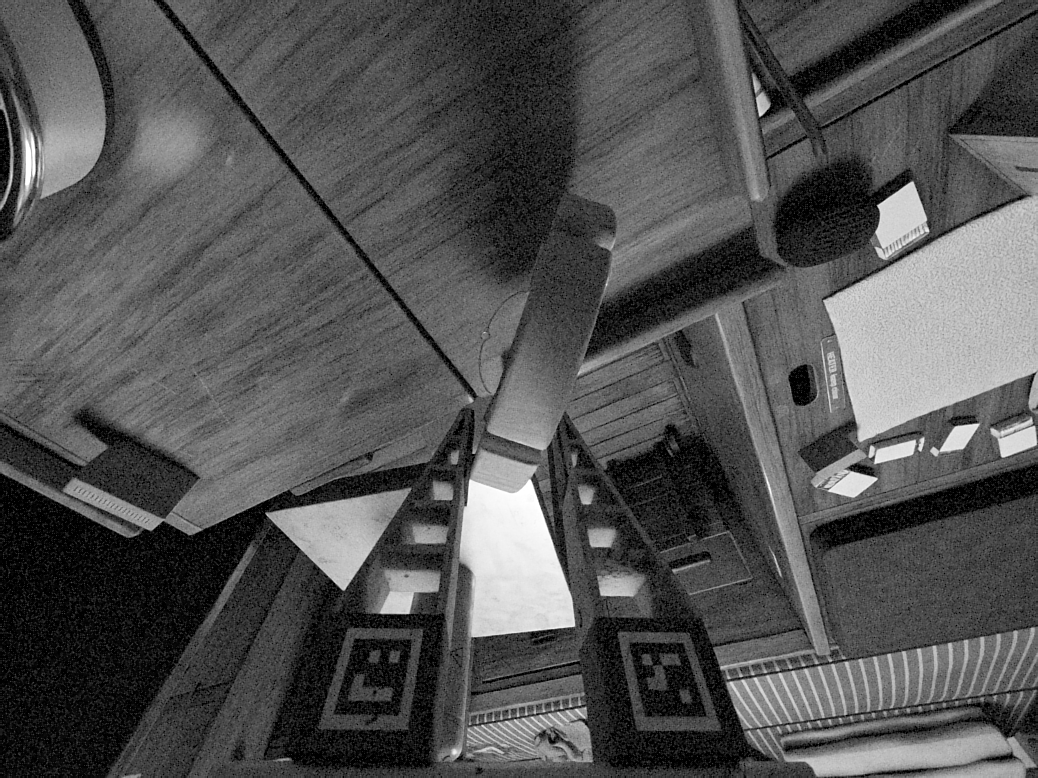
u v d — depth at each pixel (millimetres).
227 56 178
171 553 505
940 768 1148
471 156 201
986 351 504
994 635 926
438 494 127
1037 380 525
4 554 546
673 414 1291
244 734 1021
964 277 447
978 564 708
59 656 412
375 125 194
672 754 67
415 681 73
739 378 509
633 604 1365
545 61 179
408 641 78
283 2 168
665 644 80
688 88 184
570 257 110
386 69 181
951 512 644
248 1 168
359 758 68
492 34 174
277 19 171
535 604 634
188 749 1022
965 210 409
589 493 127
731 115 171
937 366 518
